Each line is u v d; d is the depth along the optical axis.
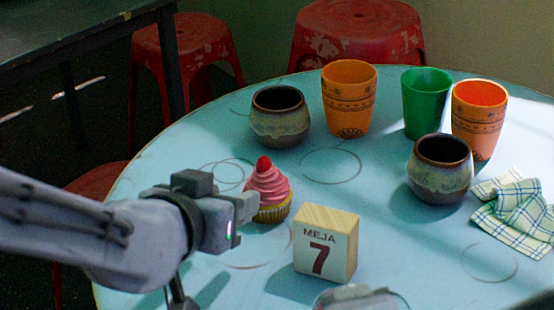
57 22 1.438
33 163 2.318
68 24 1.424
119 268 0.530
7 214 0.407
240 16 2.476
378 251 0.822
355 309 0.455
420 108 0.962
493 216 0.852
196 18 2.129
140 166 0.985
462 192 0.862
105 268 0.517
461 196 0.868
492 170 0.941
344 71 1.025
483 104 0.972
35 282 1.843
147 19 1.556
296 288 0.779
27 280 1.849
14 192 0.408
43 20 1.455
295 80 1.167
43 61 1.407
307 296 0.768
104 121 2.517
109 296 0.778
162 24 1.593
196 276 0.801
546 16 1.611
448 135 0.893
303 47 1.623
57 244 0.463
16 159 2.343
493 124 0.912
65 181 2.224
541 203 0.840
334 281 0.781
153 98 2.635
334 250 0.754
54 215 0.459
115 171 1.485
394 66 1.196
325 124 1.053
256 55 2.514
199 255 0.830
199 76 2.360
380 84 1.146
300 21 1.619
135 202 0.566
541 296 0.303
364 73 1.016
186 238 0.628
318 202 0.902
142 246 0.556
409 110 0.977
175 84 1.689
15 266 1.897
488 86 0.955
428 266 0.796
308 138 1.024
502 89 0.934
